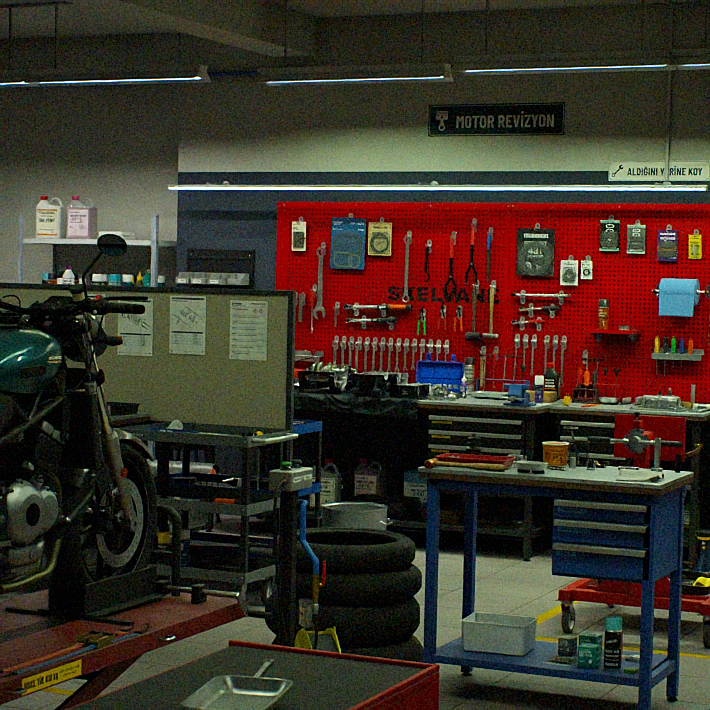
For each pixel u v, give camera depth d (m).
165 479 9.062
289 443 8.815
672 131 10.595
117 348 9.210
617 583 8.097
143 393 9.158
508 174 11.028
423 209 11.232
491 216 11.083
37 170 12.916
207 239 11.919
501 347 11.048
